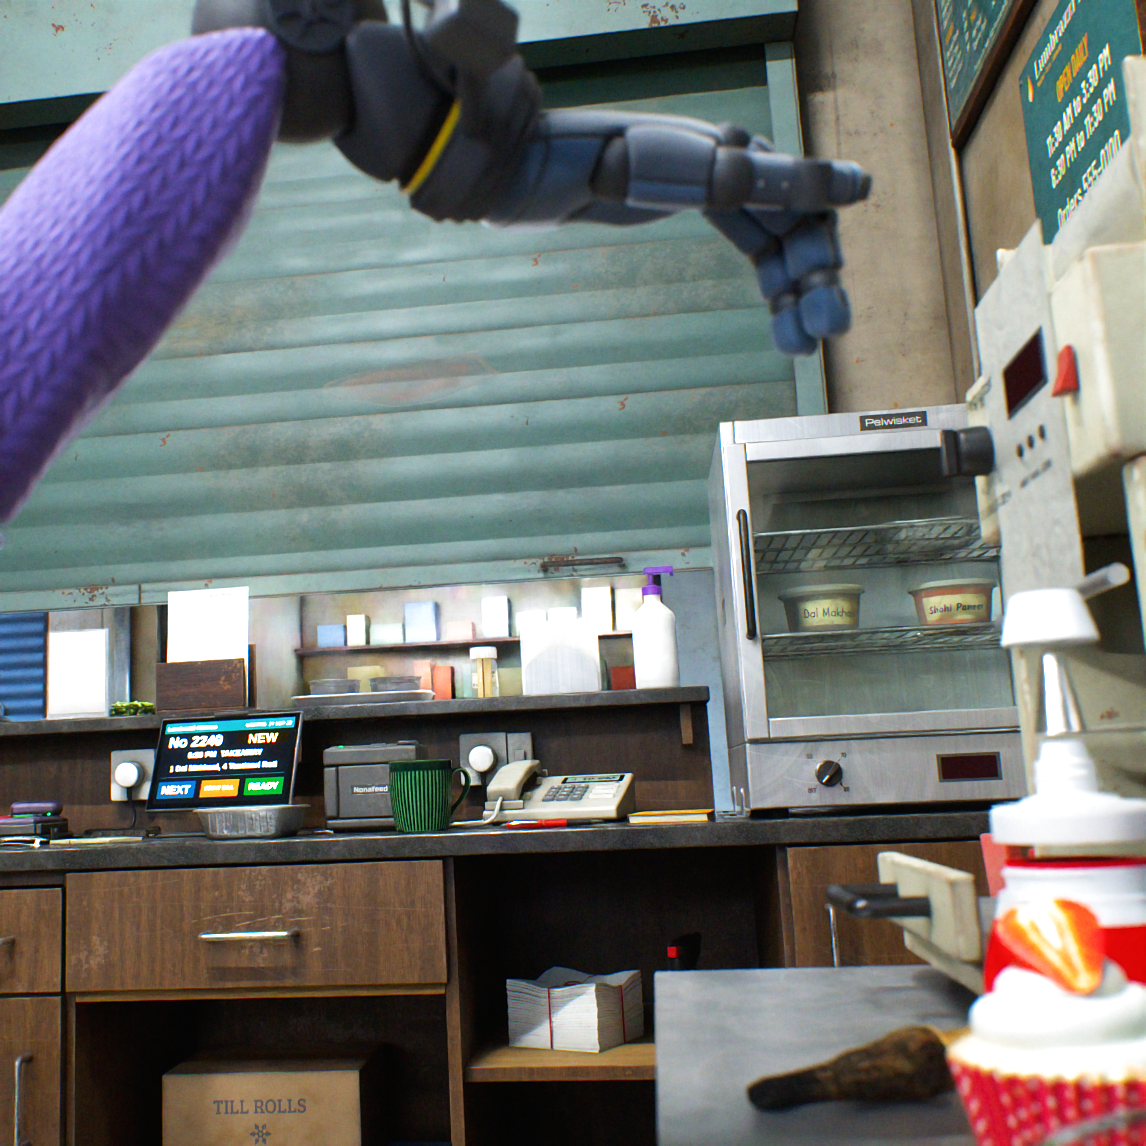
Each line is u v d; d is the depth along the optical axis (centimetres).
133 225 44.7
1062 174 183.3
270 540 266.0
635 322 264.2
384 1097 224.0
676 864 230.6
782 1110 49.7
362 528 263.6
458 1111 179.1
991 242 227.3
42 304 44.0
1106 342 63.2
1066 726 51.2
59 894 189.9
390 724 240.7
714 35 264.1
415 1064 231.2
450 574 257.5
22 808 226.2
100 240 44.3
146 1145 211.0
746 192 49.4
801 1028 65.7
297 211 280.5
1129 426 62.3
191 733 227.1
